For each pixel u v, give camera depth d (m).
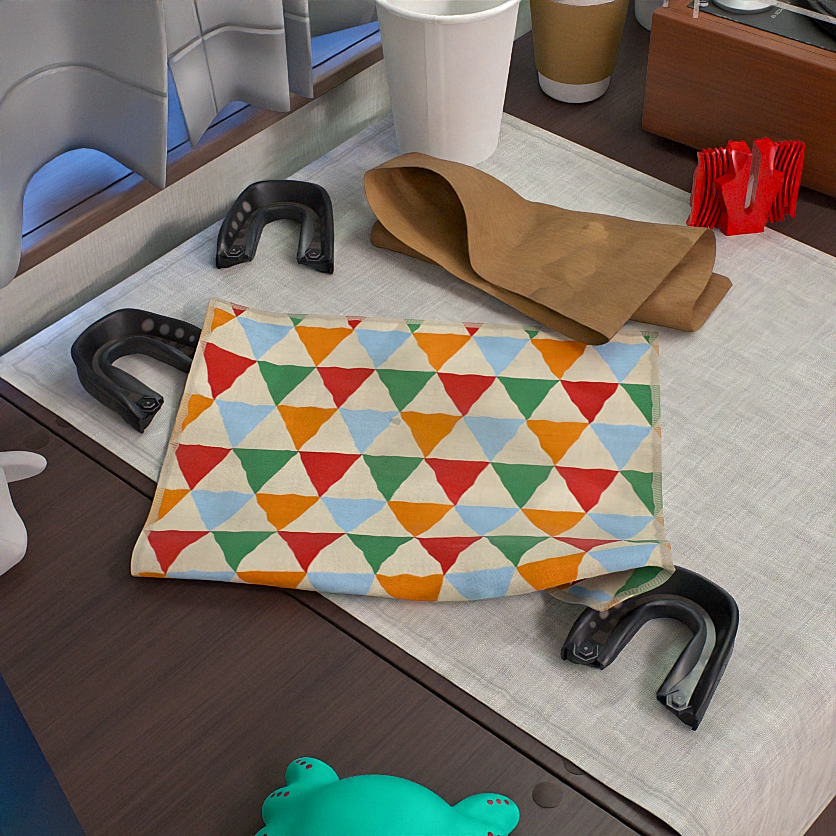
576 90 0.969
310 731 0.635
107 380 0.777
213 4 0.862
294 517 0.714
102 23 0.832
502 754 0.626
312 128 1.015
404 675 0.656
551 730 0.633
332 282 0.849
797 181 0.864
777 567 0.695
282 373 0.793
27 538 0.715
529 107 0.977
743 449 0.750
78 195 0.888
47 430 0.768
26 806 0.610
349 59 0.994
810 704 0.643
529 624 0.673
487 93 0.894
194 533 0.703
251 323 0.816
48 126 0.879
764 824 0.651
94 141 0.895
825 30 0.869
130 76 0.840
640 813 0.605
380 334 0.814
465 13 0.929
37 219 0.871
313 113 1.009
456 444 0.754
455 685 0.651
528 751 0.627
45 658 0.664
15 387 0.791
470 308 0.831
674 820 0.598
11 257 0.809
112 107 0.865
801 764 0.654
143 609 0.684
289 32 0.903
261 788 0.616
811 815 0.719
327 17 0.987
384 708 0.643
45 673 0.659
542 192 0.908
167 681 0.655
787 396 0.777
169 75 0.982
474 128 0.907
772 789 0.636
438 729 0.635
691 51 0.887
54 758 0.627
